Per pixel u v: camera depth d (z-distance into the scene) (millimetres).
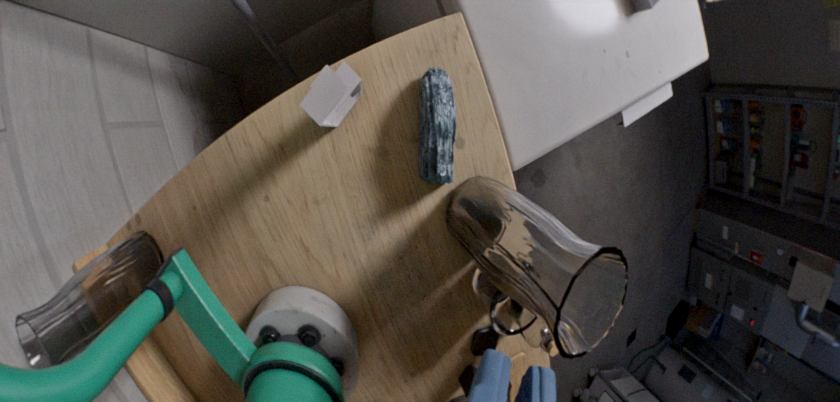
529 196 1385
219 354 215
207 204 268
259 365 214
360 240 318
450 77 304
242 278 294
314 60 1050
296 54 1026
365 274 327
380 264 329
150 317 140
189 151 558
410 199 322
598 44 392
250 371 213
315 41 1033
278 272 304
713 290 1706
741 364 1661
